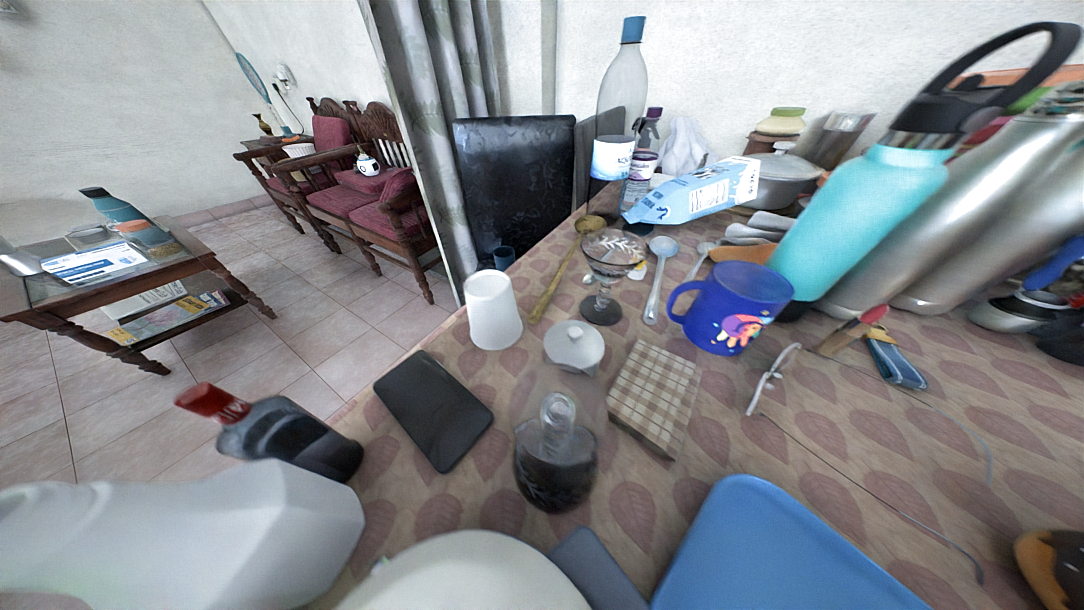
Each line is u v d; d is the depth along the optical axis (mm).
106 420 1065
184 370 1223
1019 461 251
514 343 361
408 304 1513
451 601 133
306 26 1599
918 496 231
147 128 2038
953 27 577
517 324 359
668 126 912
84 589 112
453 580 139
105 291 999
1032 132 238
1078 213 278
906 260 304
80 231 1232
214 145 2299
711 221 613
